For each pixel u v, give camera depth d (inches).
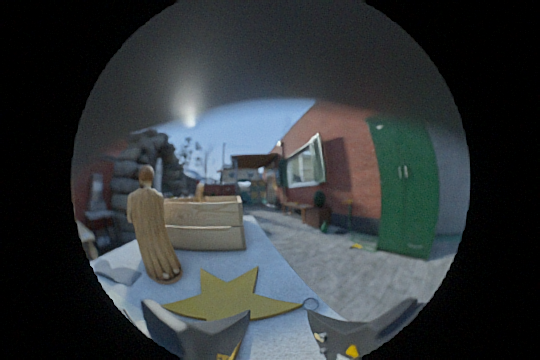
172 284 3.85
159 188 68.65
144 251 3.60
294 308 3.55
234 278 6.87
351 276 24.09
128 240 20.10
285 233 83.62
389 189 30.83
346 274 26.29
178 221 10.18
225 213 12.33
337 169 82.50
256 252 11.89
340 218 77.15
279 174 185.77
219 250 11.35
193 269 6.83
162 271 3.92
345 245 48.25
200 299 3.41
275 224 110.58
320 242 59.76
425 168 13.24
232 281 6.06
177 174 96.25
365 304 9.42
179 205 10.53
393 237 24.74
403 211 22.74
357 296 13.97
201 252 10.41
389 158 30.32
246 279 6.49
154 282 2.89
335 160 84.09
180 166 106.00
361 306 9.55
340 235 62.76
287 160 176.28
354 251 39.51
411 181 20.09
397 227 24.10
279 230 91.81
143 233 4.24
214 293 4.36
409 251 14.21
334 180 86.12
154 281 2.99
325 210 85.22
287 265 8.92
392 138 27.21
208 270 7.32
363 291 14.63
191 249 10.13
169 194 81.73
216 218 11.90
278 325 2.45
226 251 11.62
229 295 4.49
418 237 12.32
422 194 14.55
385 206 32.18
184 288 4.06
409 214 19.56
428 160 11.49
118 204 20.78
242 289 5.29
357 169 63.67
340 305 13.58
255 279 6.62
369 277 19.05
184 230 10.28
